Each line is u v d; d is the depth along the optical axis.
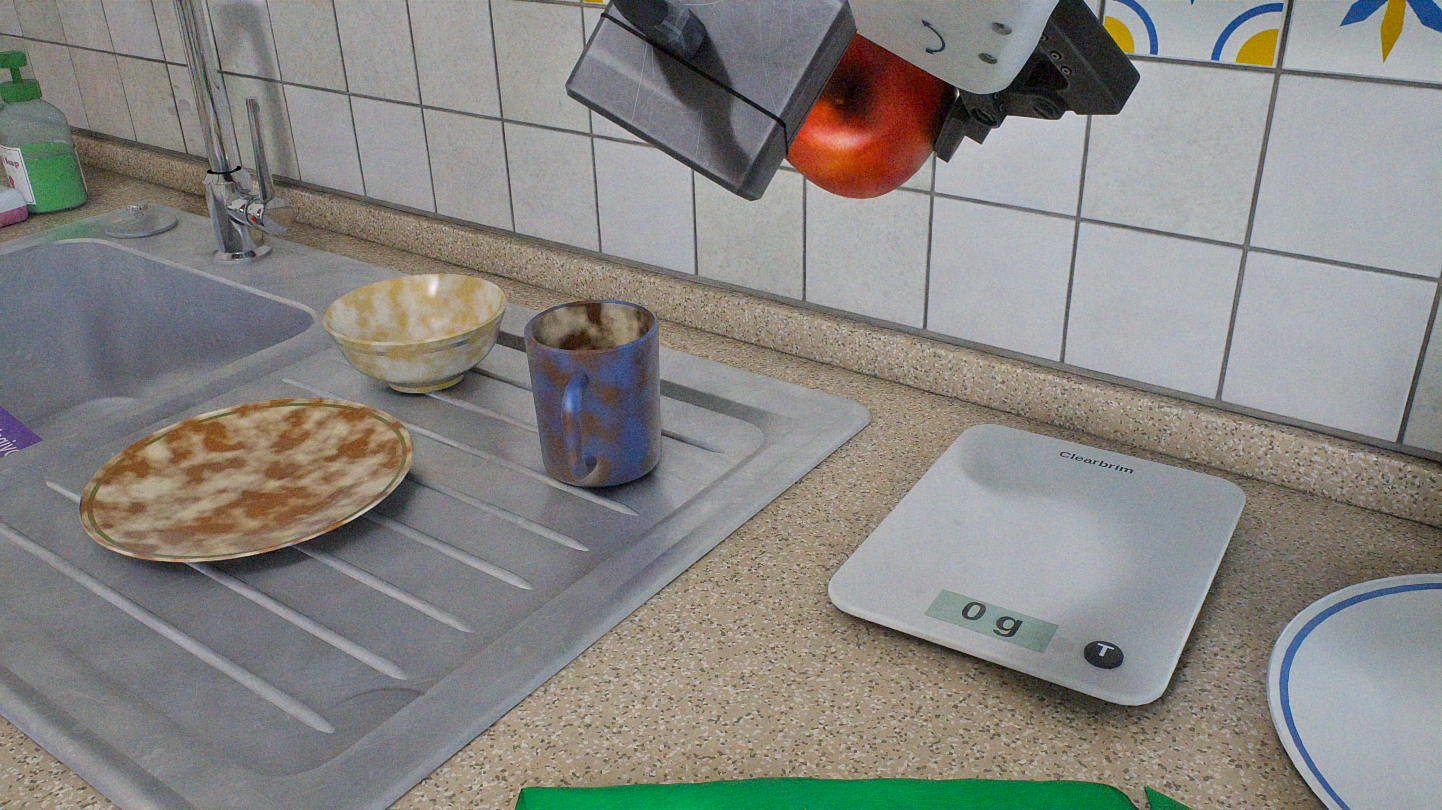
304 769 0.540
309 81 1.142
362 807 0.508
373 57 1.075
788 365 0.895
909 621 0.590
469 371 0.907
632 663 0.595
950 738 0.542
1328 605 0.592
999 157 0.760
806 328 0.891
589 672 0.590
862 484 0.741
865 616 0.599
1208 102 0.673
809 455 0.764
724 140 0.231
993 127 0.389
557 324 0.762
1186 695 0.563
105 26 1.317
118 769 0.532
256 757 0.548
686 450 0.790
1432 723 0.533
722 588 0.649
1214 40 0.658
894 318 0.854
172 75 1.277
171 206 1.289
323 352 0.946
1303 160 0.656
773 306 0.906
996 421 0.808
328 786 0.522
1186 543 0.643
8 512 0.744
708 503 0.719
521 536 0.704
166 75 1.283
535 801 0.499
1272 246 0.683
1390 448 0.690
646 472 0.754
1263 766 0.522
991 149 0.761
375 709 0.574
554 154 0.989
